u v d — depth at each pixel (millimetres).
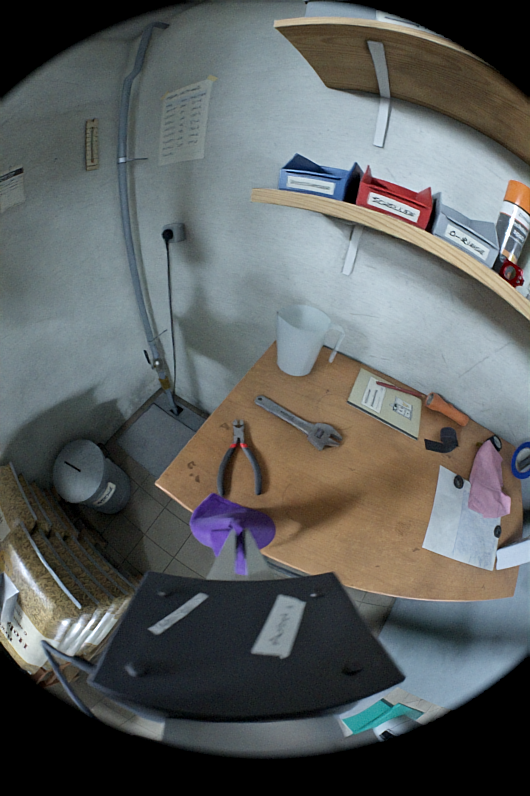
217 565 105
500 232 169
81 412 919
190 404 1450
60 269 553
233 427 429
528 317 137
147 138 375
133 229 689
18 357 505
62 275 574
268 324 710
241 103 251
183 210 551
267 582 72
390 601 640
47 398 695
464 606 257
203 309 809
